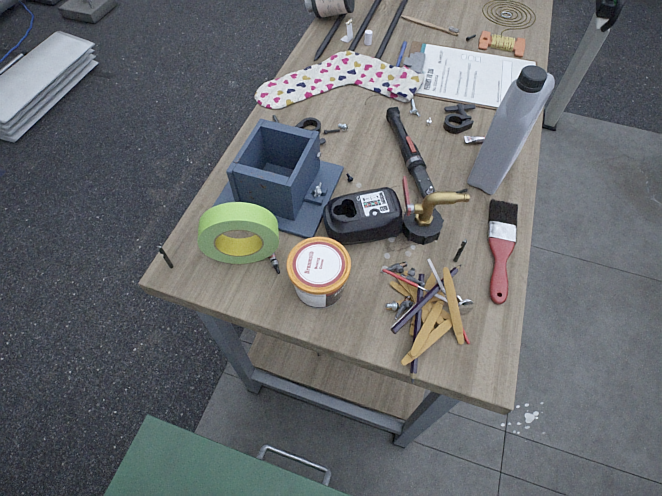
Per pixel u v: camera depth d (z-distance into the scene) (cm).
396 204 75.2
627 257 179.8
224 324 97.4
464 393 63.8
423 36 115.3
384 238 77.2
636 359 155.5
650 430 142.0
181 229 79.8
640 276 174.7
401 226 76.7
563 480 133.9
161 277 74.2
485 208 83.0
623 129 223.4
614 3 168.3
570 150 214.4
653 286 172.2
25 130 218.4
